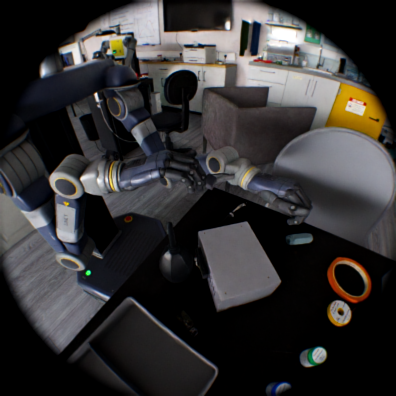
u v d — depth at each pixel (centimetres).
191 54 248.3
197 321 28.3
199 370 23.1
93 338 23.5
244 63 256.1
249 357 24.4
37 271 106.1
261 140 128.8
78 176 31.1
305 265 35.2
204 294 31.5
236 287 26.2
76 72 40.0
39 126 47.2
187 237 40.2
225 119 124.2
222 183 173.5
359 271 33.2
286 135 131.9
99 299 83.4
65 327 84.2
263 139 128.7
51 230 40.4
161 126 156.5
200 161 50.7
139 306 26.7
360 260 35.3
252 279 27.0
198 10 229.3
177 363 23.7
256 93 164.3
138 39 314.0
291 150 68.6
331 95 177.7
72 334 82.2
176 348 25.2
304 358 22.2
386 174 56.7
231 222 43.4
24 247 118.5
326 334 25.8
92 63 46.6
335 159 64.8
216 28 236.2
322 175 68.9
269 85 207.1
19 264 108.2
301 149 67.6
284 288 32.0
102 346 24.7
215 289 27.0
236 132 119.3
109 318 25.2
